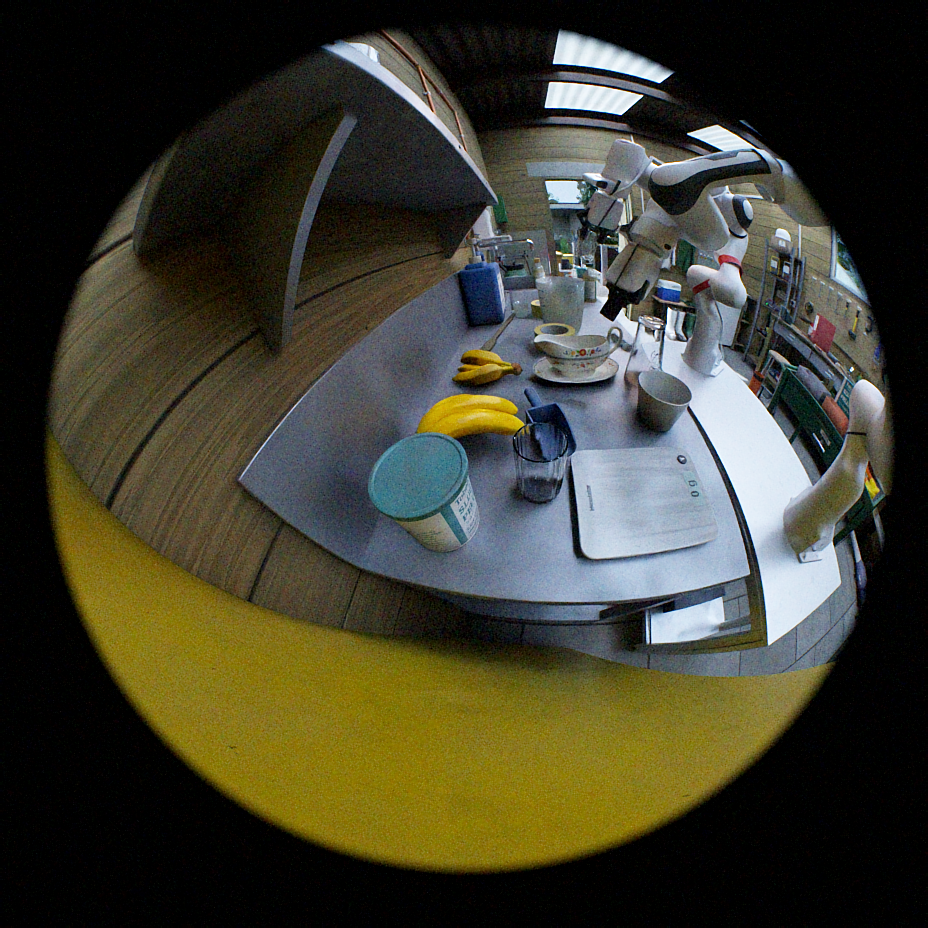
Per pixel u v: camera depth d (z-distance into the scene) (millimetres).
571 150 1187
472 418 346
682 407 292
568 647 740
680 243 1590
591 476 314
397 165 151
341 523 281
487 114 916
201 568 104
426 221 495
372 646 220
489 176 1720
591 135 906
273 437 189
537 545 285
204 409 123
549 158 1364
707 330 499
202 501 120
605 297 3712
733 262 280
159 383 75
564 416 378
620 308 377
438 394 568
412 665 187
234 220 75
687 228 166
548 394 486
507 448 408
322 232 208
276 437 193
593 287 843
